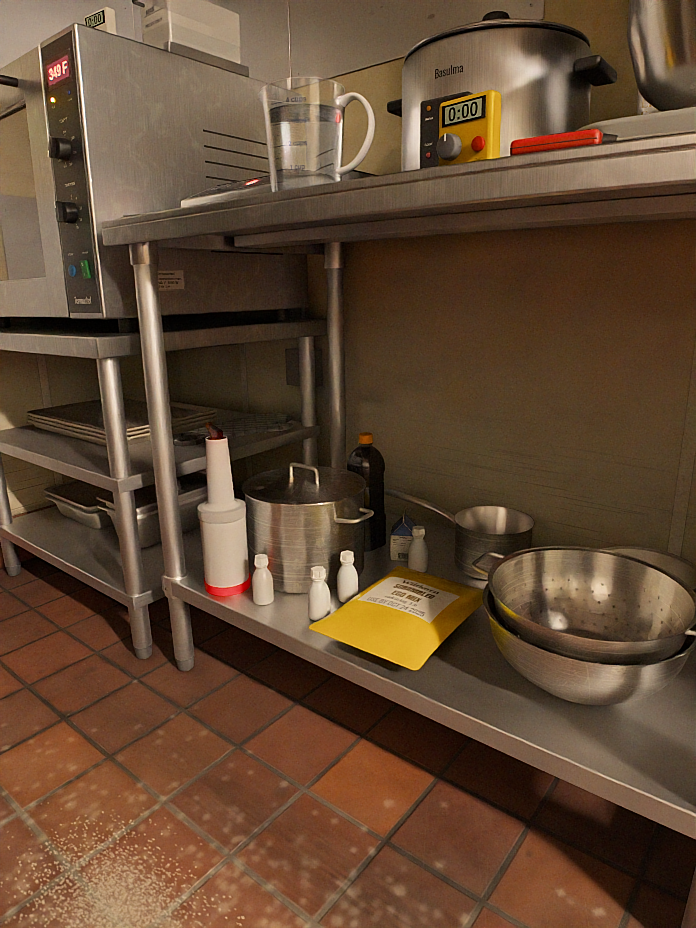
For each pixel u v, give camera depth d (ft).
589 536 4.192
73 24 3.232
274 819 2.976
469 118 2.181
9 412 5.639
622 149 1.706
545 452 4.261
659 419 3.740
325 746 3.467
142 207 3.738
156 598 4.289
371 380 5.078
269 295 4.696
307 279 5.000
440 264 4.445
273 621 3.445
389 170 4.532
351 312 5.051
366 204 2.286
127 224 3.255
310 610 3.431
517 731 2.539
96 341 3.586
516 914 2.470
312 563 3.695
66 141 3.458
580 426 4.064
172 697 3.912
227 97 4.093
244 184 3.427
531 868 2.677
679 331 3.560
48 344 3.972
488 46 2.603
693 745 2.418
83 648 4.467
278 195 2.545
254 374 5.954
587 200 2.608
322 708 3.791
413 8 4.112
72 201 3.593
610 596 3.128
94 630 4.710
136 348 3.794
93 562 4.694
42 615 4.937
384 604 3.273
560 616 3.155
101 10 3.661
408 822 2.944
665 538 3.872
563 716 2.620
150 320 3.521
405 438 4.991
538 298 4.049
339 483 3.870
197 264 4.129
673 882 2.575
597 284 3.793
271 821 2.964
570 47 2.649
